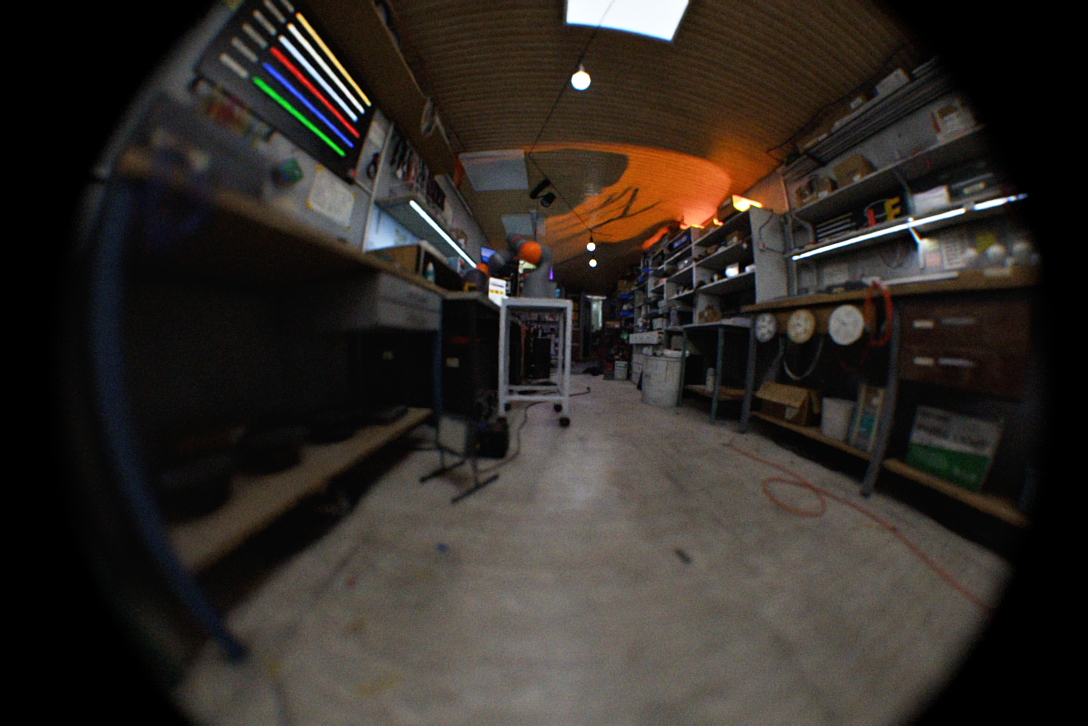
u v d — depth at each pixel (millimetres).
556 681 248
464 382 1464
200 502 197
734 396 1696
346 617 285
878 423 570
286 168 492
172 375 266
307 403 862
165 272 199
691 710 165
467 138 1551
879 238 655
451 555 537
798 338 974
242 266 370
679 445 1331
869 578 245
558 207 2854
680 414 2000
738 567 453
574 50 773
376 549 496
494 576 488
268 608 215
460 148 1669
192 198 105
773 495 733
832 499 602
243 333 523
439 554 533
